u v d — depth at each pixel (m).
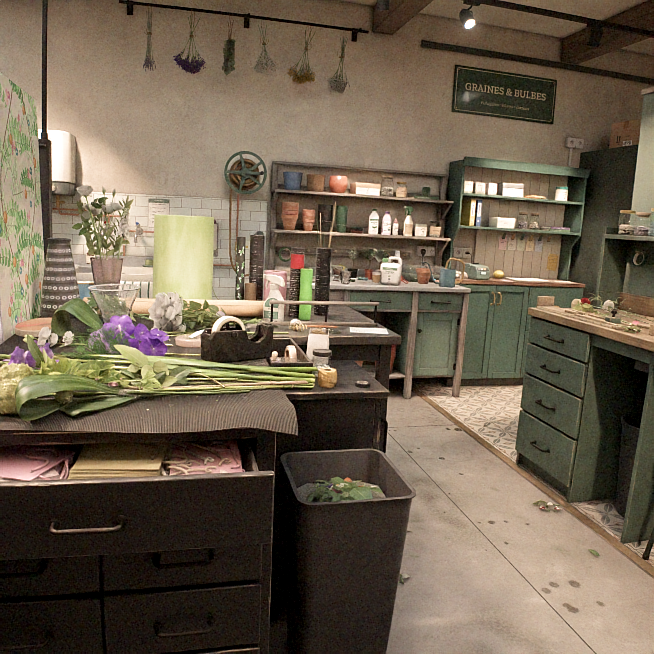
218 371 1.468
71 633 1.209
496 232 4.927
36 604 1.179
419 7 3.832
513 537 2.425
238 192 4.187
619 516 2.639
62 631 1.203
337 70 4.218
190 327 1.990
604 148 5.075
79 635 1.214
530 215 4.977
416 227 4.631
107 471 1.148
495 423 3.885
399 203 4.706
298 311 2.471
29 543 1.020
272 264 4.475
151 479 1.056
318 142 4.461
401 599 1.981
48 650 1.203
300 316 2.426
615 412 2.728
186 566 1.203
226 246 4.424
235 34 4.172
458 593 2.027
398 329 4.508
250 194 4.408
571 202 4.785
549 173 4.674
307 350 1.939
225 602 1.283
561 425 2.799
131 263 4.255
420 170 4.699
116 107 4.069
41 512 1.015
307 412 1.726
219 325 1.618
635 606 1.973
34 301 2.275
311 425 1.737
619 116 5.056
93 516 1.040
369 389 1.771
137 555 1.213
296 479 1.686
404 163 4.656
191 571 1.250
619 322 2.555
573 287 4.931
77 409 1.134
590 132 5.013
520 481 2.987
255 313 2.380
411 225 4.599
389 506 1.432
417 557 2.247
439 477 2.995
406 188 4.517
